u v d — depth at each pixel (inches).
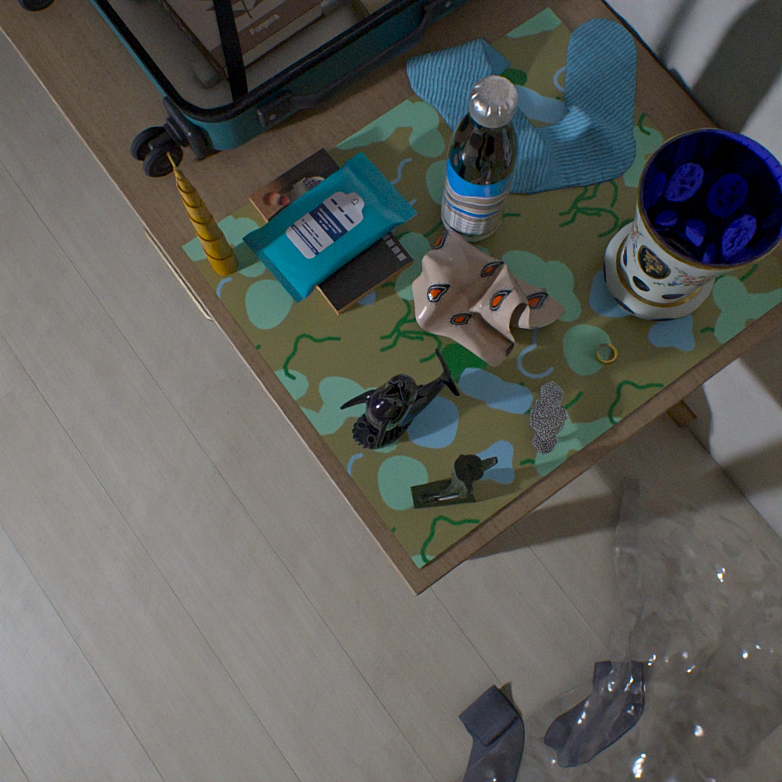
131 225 71.41
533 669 63.35
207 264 40.32
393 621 64.19
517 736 62.20
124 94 42.43
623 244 38.57
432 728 62.50
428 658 63.58
